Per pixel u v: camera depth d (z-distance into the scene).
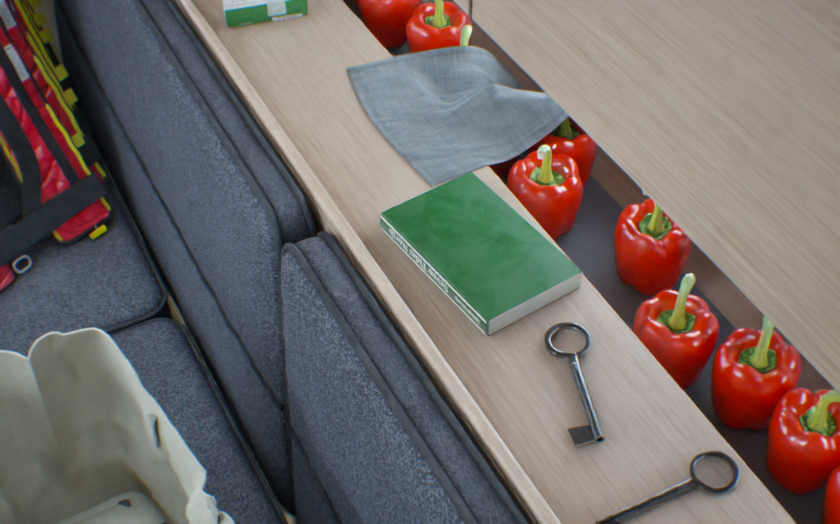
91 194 1.780
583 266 1.292
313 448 1.261
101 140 1.959
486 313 1.087
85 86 1.945
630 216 1.222
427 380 1.043
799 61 0.445
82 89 1.983
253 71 1.391
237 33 1.448
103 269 1.743
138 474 1.368
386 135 1.301
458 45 1.475
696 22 0.496
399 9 1.522
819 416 1.030
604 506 0.965
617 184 1.390
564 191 1.254
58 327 1.668
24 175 1.717
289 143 1.274
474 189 1.207
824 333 0.489
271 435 1.456
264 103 1.347
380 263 1.164
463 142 1.293
